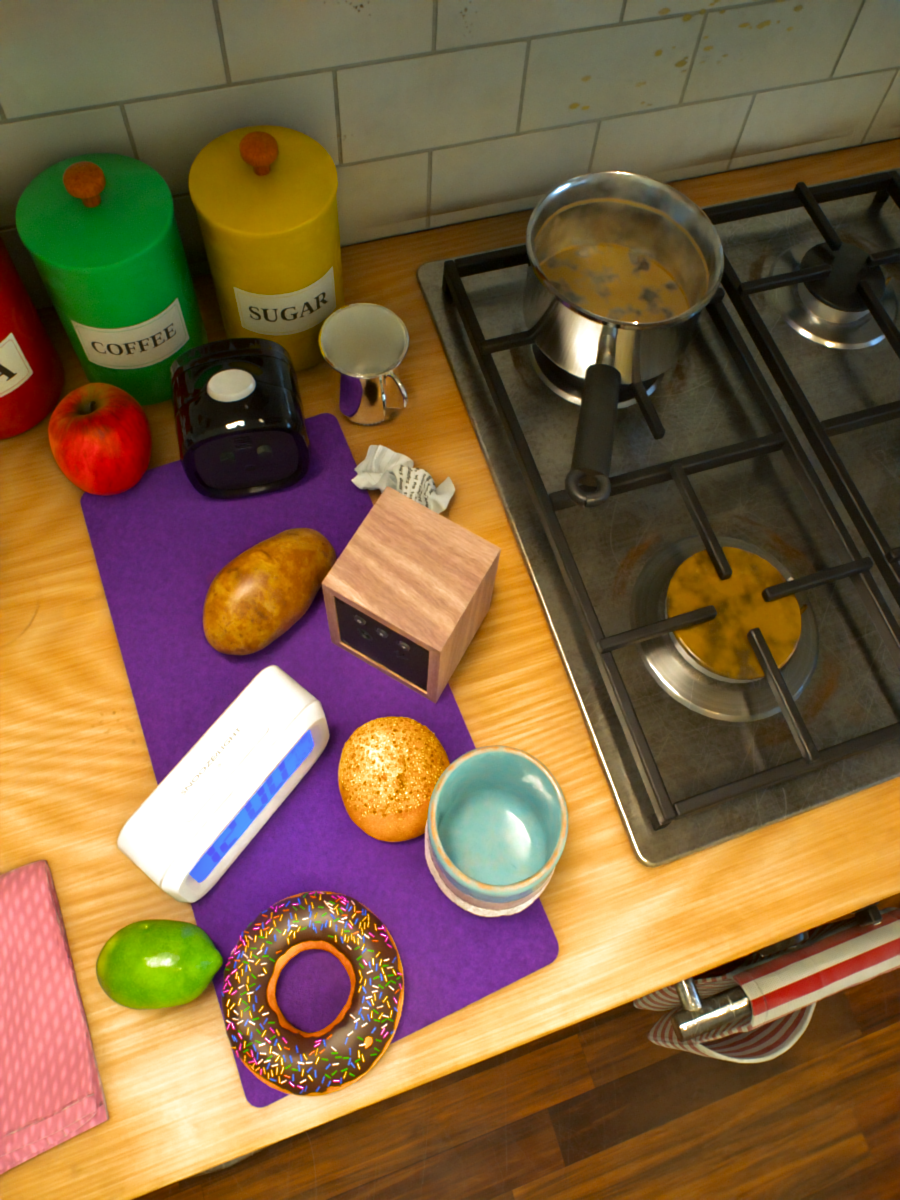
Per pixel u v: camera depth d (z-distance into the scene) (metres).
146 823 0.484
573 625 0.631
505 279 0.761
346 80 0.641
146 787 0.568
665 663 0.620
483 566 0.550
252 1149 0.493
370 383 0.641
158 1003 0.487
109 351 0.629
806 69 0.773
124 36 0.565
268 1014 0.488
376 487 0.646
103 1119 0.488
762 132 0.819
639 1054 1.352
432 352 0.730
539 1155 1.287
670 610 0.617
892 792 0.604
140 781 0.569
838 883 0.576
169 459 0.670
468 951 0.538
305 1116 0.500
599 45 0.686
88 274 0.566
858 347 0.759
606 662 0.591
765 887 0.572
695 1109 1.327
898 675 0.634
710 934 0.557
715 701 0.612
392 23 0.617
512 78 0.685
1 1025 0.499
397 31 0.623
